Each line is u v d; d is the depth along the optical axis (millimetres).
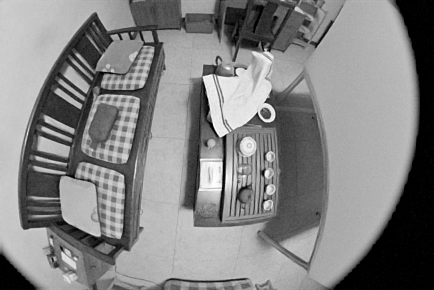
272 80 1507
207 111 899
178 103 1426
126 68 975
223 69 881
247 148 662
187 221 932
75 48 806
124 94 1011
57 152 726
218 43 1805
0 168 211
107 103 936
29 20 364
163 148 1233
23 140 409
